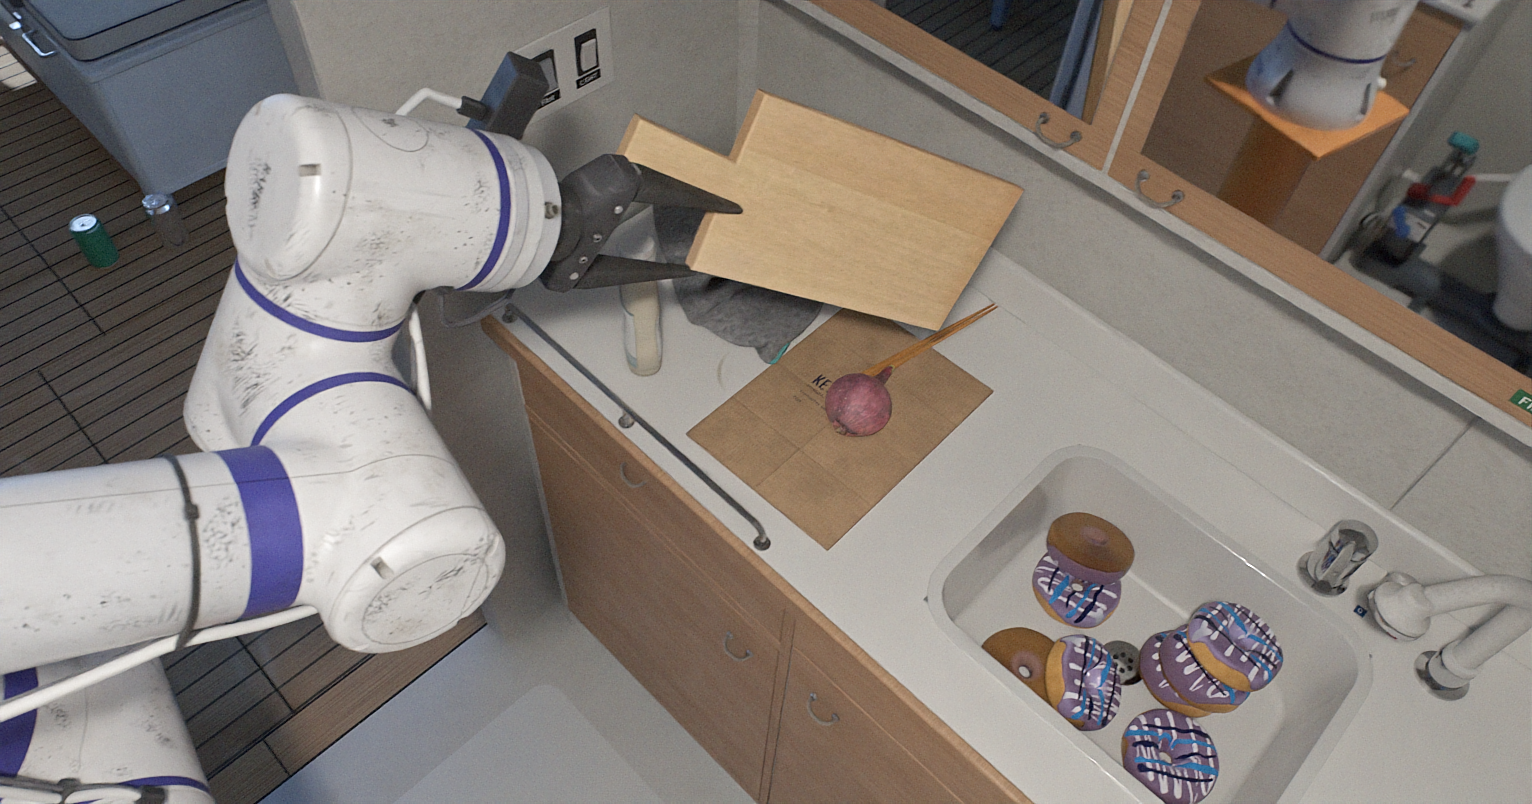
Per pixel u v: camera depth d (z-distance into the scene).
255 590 0.512
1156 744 1.082
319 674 1.886
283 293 0.580
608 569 1.582
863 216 0.890
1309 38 0.750
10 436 2.162
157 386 2.258
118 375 2.271
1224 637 1.072
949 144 1.257
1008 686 1.021
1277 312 1.057
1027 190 1.208
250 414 0.586
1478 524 1.024
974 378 1.253
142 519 0.475
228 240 2.534
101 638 0.471
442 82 1.089
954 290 0.976
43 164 2.668
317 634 1.932
